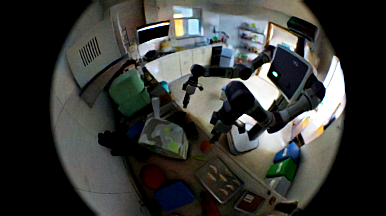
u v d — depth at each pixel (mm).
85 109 193
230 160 413
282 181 386
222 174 362
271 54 388
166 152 269
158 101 288
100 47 160
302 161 376
